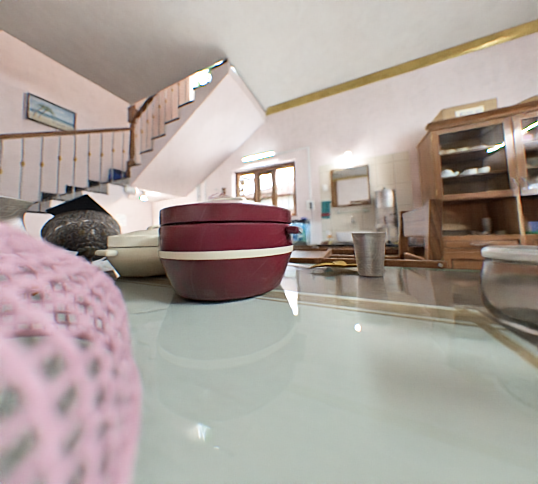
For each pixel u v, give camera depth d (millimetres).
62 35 1925
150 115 4325
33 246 82
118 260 415
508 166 1662
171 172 3061
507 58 2012
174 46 2066
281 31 1942
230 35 1968
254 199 3286
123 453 72
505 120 1684
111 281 118
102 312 76
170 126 2570
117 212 3611
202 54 2165
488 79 2065
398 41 2076
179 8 1724
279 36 1990
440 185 1847
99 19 1794
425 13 1815
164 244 263
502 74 2022
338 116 2692
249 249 248
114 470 64
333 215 2645
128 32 1914
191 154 2956
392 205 2116
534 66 1928
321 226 2713
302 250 1033
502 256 172
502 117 1696
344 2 1711
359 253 392
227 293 255
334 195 2636
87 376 56
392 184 2376
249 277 258
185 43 2037
